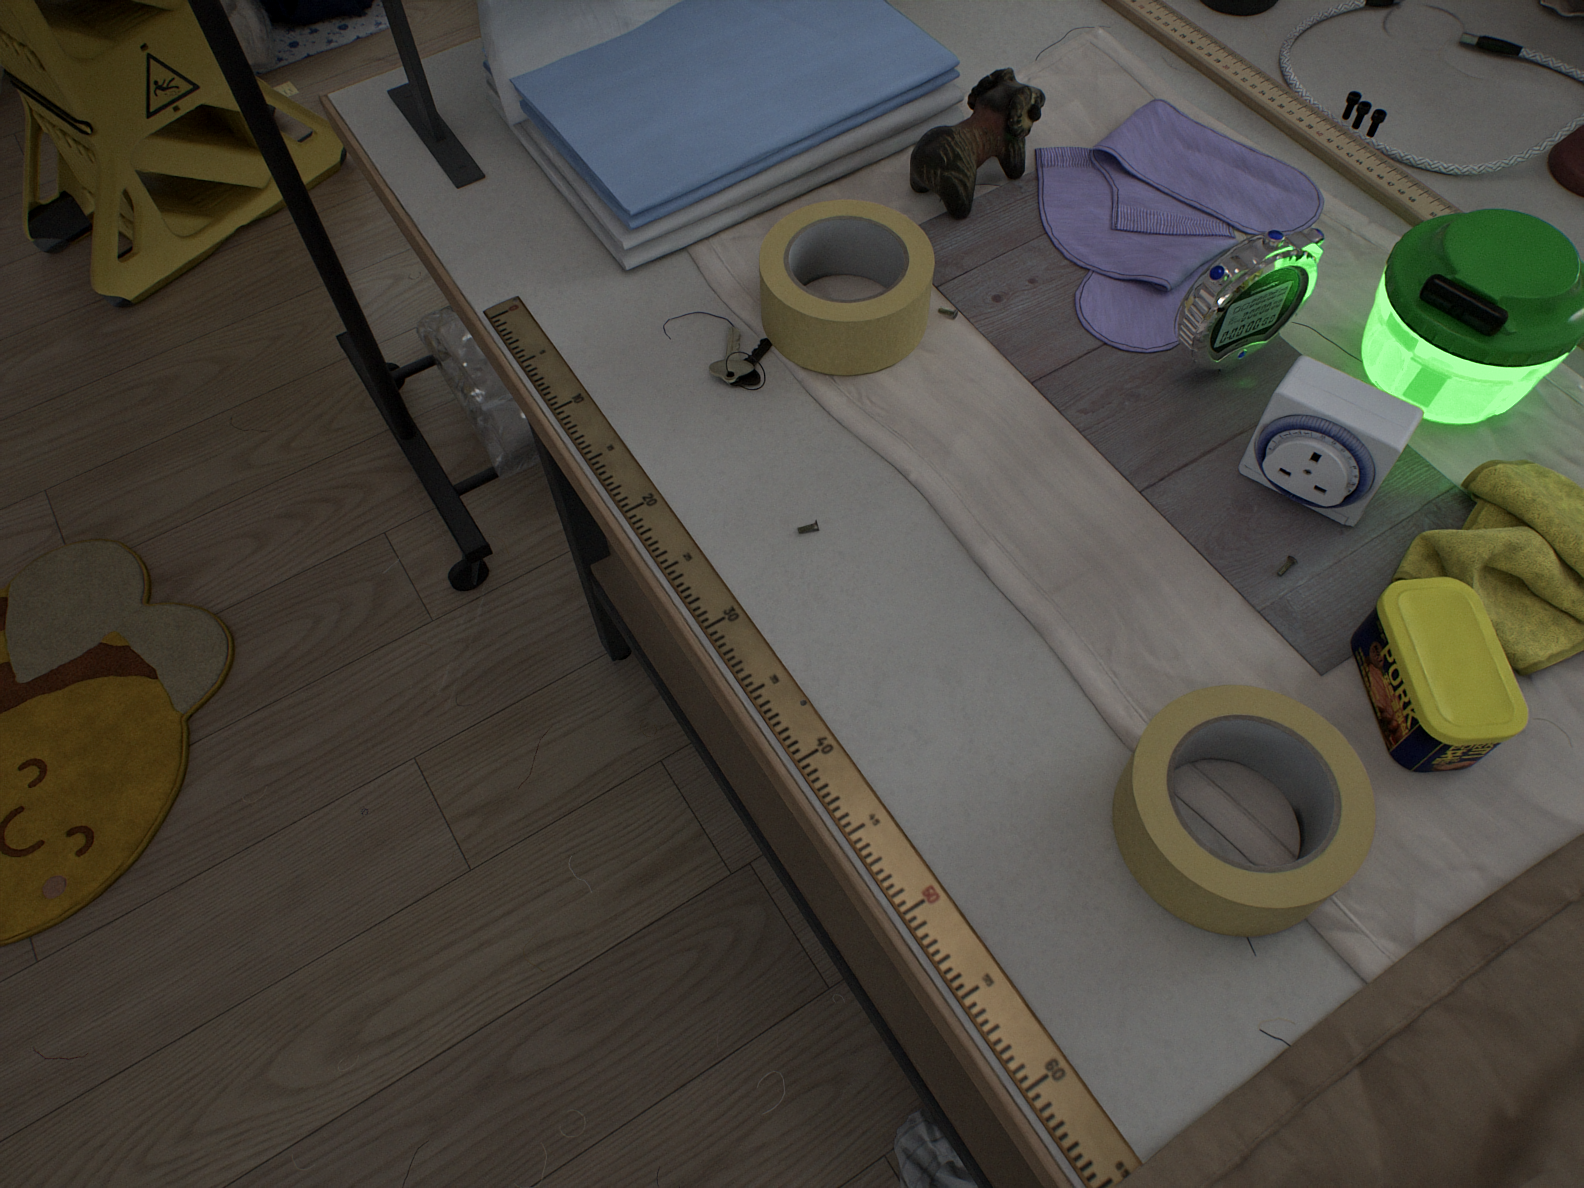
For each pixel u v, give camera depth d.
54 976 1.494
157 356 2.050
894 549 0.724
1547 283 0.689
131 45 1.865
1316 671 0.672
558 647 1.727
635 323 0.829
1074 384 0.786
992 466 0.754
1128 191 0.878
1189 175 0.888
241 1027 1.456
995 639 0.689
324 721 1.673
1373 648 0.651
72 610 1.763
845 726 0.662
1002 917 0.604
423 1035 1.446
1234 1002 0.579
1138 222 0.859
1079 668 0.676
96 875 1.547
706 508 0.743
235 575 1.807
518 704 1.680
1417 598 0.636
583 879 1.544
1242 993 0.581
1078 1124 0.550
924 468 0.754
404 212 0.896
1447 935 0.587
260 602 1.780
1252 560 0.710
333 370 2.024
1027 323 0.816
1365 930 0.595
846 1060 1.419
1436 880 0.607
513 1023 1.451
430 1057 1.432
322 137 2.224
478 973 1.483
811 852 1.288
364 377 1.849
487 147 0.933
